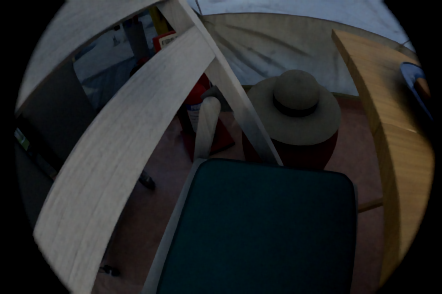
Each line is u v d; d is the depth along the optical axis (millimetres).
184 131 1078
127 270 635
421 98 111
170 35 678
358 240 598
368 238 589
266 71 1036
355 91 971
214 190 335
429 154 82
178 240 284
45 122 326
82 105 455
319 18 701
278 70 1018
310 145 551
